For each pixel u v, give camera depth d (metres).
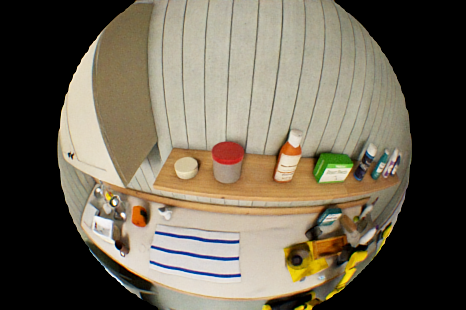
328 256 0.658
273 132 0.650
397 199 0.918
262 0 0.325
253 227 0.929
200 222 0.935
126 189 0.966
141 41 0.378
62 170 0.401
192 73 0.517
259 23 0.394
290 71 0.494
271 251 0.781
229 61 0.491
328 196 0.515
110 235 0.561
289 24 0.381
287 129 0.638
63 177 0.403
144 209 0.871
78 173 0.718
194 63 0.494
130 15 0.208
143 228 0.813
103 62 0.229
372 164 0.688
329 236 0.819
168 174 0.573
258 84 0.535
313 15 0.328
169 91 0.558
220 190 0.532
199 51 0.467
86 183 0.837
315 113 0.583
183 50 0.461
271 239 0.853
